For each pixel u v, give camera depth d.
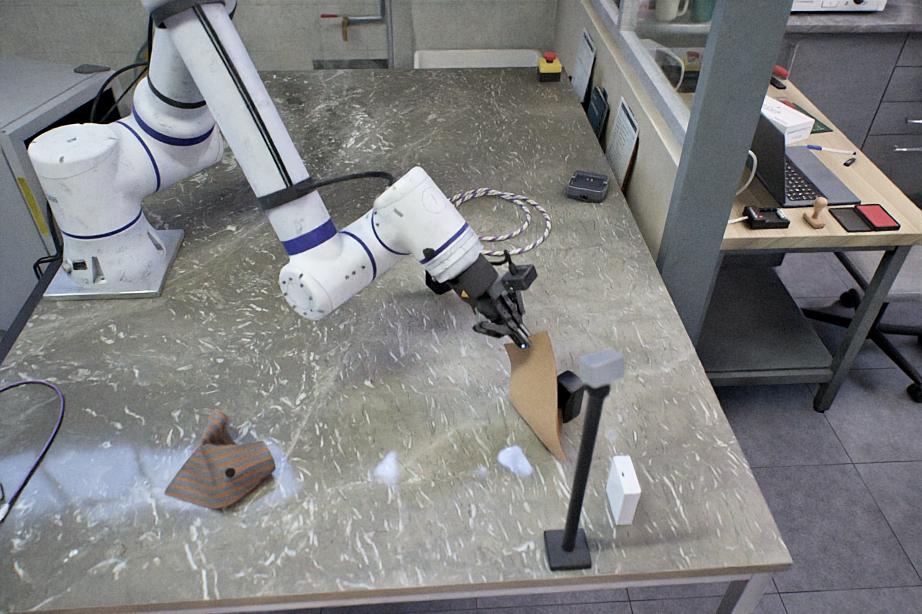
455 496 1.106
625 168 2.058
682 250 1.753
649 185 1.909
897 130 2.956
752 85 1.486
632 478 1.038
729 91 1.491
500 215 1.722
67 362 1.318
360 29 3.128
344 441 1.186
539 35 3.193
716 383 2.246
